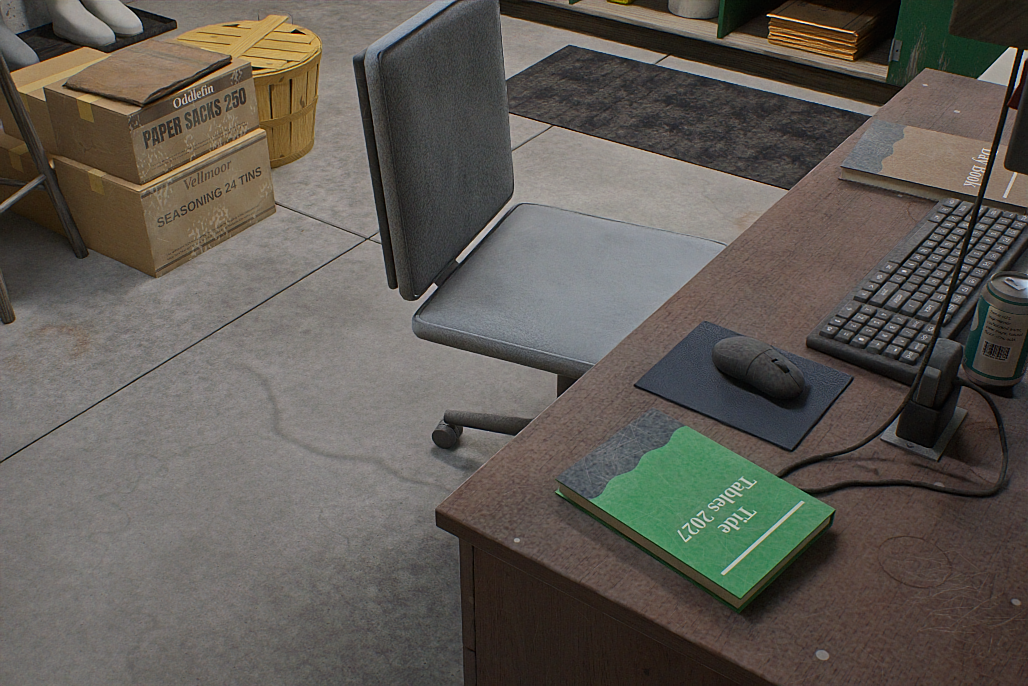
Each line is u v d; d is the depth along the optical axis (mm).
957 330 1346
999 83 2041
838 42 3735
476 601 1166
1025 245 1509
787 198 1640
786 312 1398
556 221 2139
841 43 3729
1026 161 627
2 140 3031
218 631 1928
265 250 2961
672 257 2031
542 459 1174
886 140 1748
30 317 2704
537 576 1068
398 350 2597
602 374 1293
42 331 2656
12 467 2267
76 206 2900
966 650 973
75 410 2416
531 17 4388
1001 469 1150
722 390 1265
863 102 3748
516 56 4075
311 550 2083
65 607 1971
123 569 2044
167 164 2778
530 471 1159
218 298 2773
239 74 2880
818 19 3786
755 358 1253
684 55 4078
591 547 1071
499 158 2078
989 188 1619
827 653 970
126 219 2796
